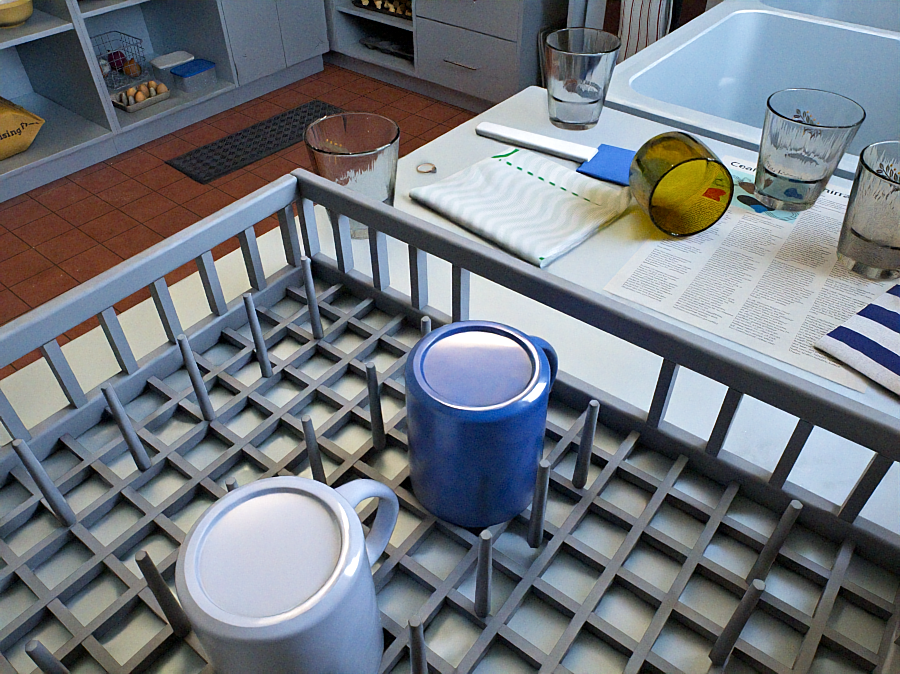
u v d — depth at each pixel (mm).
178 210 2390
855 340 539
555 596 380
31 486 437
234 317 551
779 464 407
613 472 443
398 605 388
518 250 627
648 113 862
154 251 470
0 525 416
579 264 624
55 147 2487
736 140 810
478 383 372
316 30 3101
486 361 384
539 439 390
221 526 308
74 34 2356
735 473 431
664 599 378
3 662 356
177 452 460
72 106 2687
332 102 3034
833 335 543
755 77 1199
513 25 2535
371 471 444
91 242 2250
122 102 2739
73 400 464
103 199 2447
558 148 768
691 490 444
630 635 375
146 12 3036
